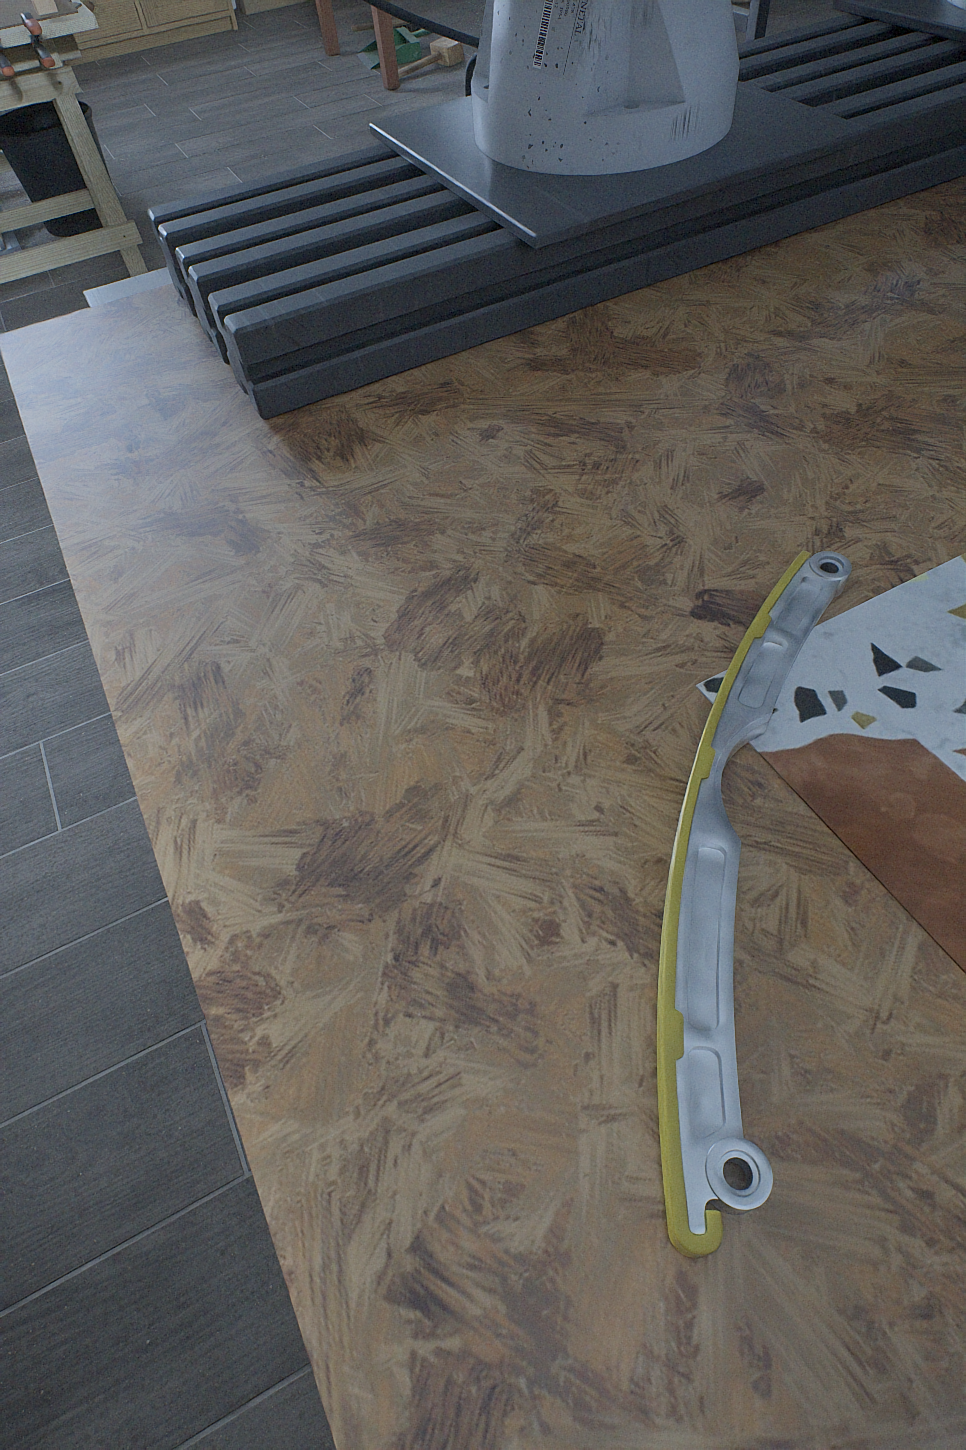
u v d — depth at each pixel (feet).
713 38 1.145
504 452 1.063
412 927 0.673
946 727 0.745
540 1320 0.507
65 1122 2.818
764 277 1.290
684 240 1.273
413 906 0.684
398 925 0.675
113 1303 2.487
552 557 0.933
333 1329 0.513
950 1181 0.534
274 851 0.727
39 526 4.909
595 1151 0.562
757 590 0.874
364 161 1.384
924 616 0.829
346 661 0.860
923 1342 0.486
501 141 1.241
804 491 0.967
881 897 0.655
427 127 1.392
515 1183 0.554
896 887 0.656
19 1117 2.844
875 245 1.324
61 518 1.055
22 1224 2.638
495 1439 0.475
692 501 0.972
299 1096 0.599
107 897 3.338
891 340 1.150
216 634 0.901
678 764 0.748
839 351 1.143
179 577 0.965
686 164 1.204
